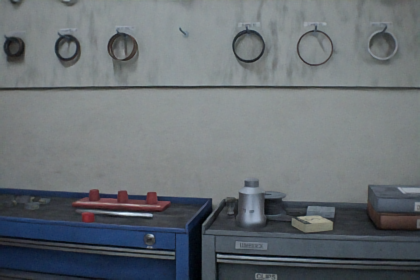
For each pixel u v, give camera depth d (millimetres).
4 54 1451
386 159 1288
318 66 1294
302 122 1321
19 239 1138
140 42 1374
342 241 1003
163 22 1359
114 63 1391
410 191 1117
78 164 1440
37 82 1437
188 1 1343
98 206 1284
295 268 1054
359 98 1291
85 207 1292
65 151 1445
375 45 1265
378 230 1063
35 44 1431
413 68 1251
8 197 1410
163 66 1367
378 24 1259
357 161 1302
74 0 1401
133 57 1380
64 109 1438
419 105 1264
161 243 1071
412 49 1249
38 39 1428
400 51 1254
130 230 1082
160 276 1108
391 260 998
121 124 1409
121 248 1092
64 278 1137
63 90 1435
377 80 1270
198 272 1178
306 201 1314
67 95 1433
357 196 1307
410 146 1275
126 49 1382
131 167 1412
